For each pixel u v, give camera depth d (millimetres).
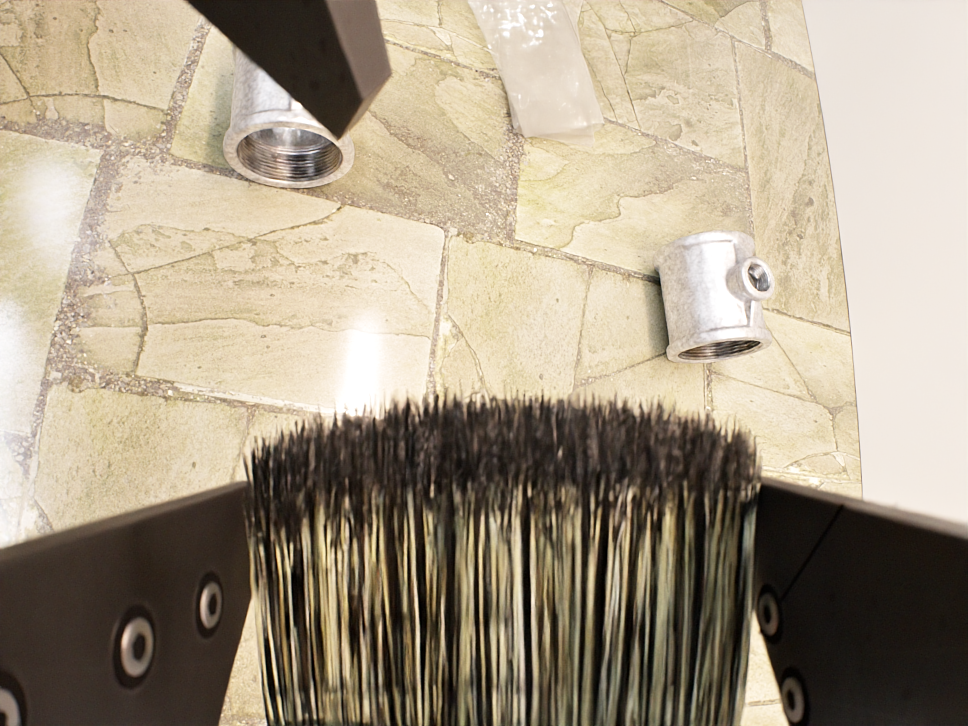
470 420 90
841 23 617
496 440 90
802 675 73
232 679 314
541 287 443
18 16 341
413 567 87
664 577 86
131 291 338
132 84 362
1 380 301
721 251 426
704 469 90
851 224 581
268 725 87
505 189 450
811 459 509
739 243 427
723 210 534
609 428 89
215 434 340
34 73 339
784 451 499
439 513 87
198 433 336
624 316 466
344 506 89
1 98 329
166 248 351
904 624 53
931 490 465
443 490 87
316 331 375
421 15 458
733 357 469
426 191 425
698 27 584
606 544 87
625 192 494
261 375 357
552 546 87
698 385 478
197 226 361
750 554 87
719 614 86
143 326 337
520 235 446
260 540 90
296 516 88
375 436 90
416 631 88
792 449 503
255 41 76
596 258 468
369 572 87
